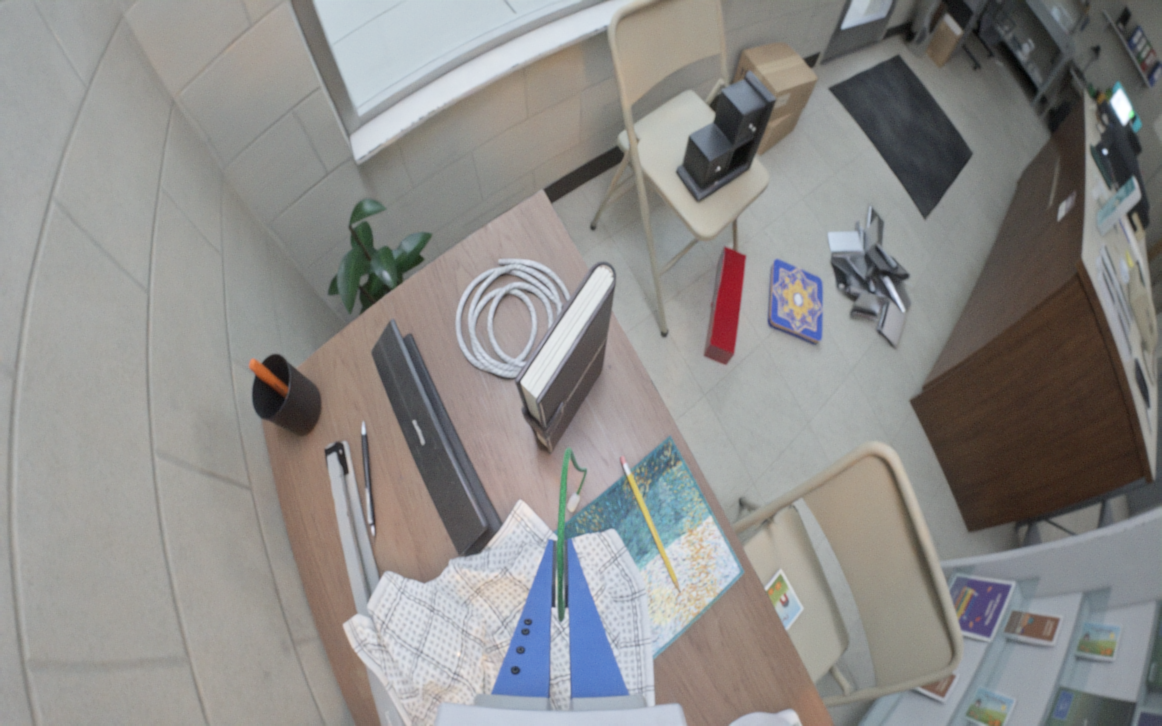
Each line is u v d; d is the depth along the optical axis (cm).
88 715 8.8
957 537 124.6
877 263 152.1
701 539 54.6
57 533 12.2
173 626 23.2
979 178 194.4
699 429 137.5
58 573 11.1
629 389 61.2
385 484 55.3
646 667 48.9
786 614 78.4
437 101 97.8
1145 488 102.0
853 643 114.3
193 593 28.1
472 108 107.9
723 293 143.3
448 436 56.7
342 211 101.9
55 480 13.5
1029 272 93.6
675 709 9.8
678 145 117.6
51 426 14.3
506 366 60.1
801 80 152.1
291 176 83.1
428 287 65.1
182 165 49.8
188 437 37.0
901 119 199.5
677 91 157.3
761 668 49.1
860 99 199.9
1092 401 60.3
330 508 53.5
